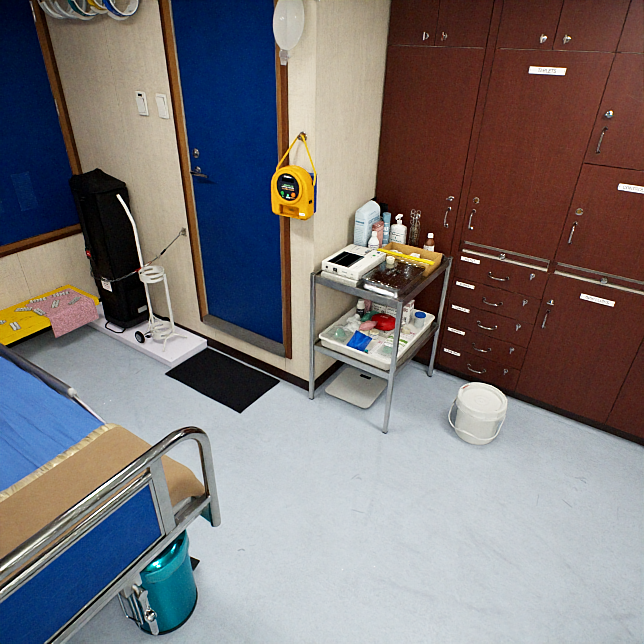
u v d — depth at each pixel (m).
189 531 2.093
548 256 2.395
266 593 1.869
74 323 3.203
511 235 2.453
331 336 2.741
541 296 2.501
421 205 2.660
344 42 2.111
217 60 2.277
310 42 1.967
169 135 2.663
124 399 2.831
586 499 2.279
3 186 2.935
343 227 2.616
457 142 2.407
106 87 2.786
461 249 2.659
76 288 3.413
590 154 2.110
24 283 3.213
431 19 2.235
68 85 2.975
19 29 2.753
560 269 2.393
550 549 2.053
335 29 2.031
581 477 2.393
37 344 3.304
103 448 1.638
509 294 2.594
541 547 2.060
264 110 2.249
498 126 2.270
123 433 1.701
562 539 2.095
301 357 2.837
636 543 2.085
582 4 1.909
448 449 2.538
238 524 2.128
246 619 1.785
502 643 1.731
